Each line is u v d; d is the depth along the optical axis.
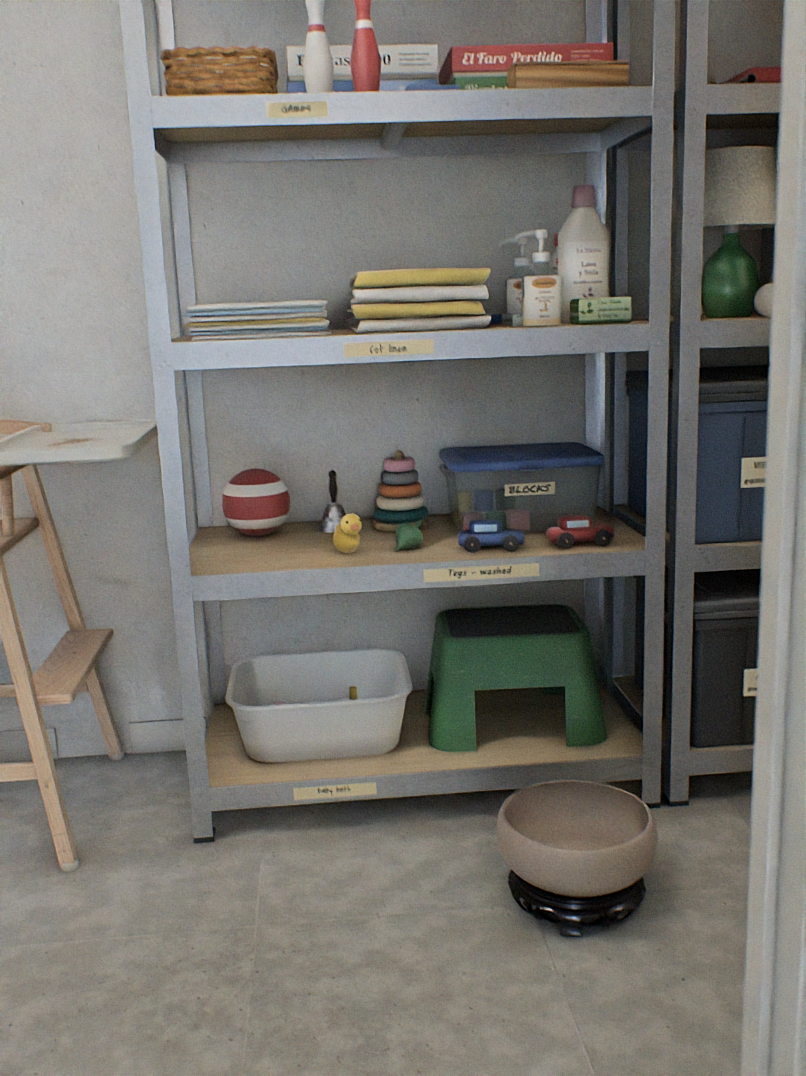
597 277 1.938
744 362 2.297
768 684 0.810
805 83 0.703
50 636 2.296
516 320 1.931
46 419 2.194
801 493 0.759
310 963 1.587
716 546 1.921
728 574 2.136
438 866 1.845
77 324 2.157
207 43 2.062
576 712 2.051
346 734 2.018
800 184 0.717
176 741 2.366
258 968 1.579
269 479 2.098
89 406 2.196
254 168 2.121
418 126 2.001
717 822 1.961
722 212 1.863
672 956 1.571
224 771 2.004
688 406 1.855
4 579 1.812
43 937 1.679
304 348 1.778
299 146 2.109
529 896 1.662
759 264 2.253
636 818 1.755
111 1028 1.459
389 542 2.047
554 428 2.293
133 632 2.311
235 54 1.745
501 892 1.757
